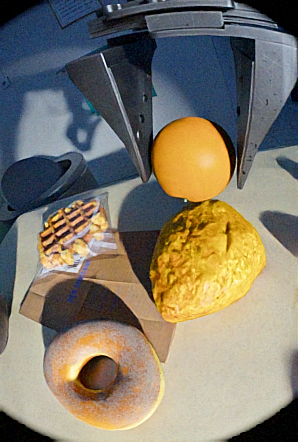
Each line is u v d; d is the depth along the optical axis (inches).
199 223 6.00
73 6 30.80
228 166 4.08
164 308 5.01
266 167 9.17
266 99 2.51
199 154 3.85
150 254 7.79
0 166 69.77
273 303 4.77
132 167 65.56
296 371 3.01
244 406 2.99
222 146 3.89
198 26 1.98
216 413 3.14
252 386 3.34
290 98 76.31
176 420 3.33
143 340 4.93
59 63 43.80
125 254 8.26
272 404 2.67
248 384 3.43
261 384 3.26
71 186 23.44
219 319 5.19
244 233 5.20
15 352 6.31
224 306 4.97
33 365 5.70
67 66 2.93
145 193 11.28
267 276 5.46
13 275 10.31
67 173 24.18
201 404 3.50
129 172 66.93
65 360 4.74
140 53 3.95
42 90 49.53
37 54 41.21
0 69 42.81
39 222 13.76
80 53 41.90
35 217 14.68
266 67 2.09
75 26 35.90
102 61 2.78
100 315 6.53
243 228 5.37
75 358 4.85
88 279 7.96
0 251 13.16
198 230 5.79
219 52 37.56
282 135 59.79
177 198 9.95
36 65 43.72
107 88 3.20
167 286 5.20
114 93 3.26
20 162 27.21
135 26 2.34
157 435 3.08
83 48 40.86
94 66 2.88
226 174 4.15
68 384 4.26
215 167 3.95
